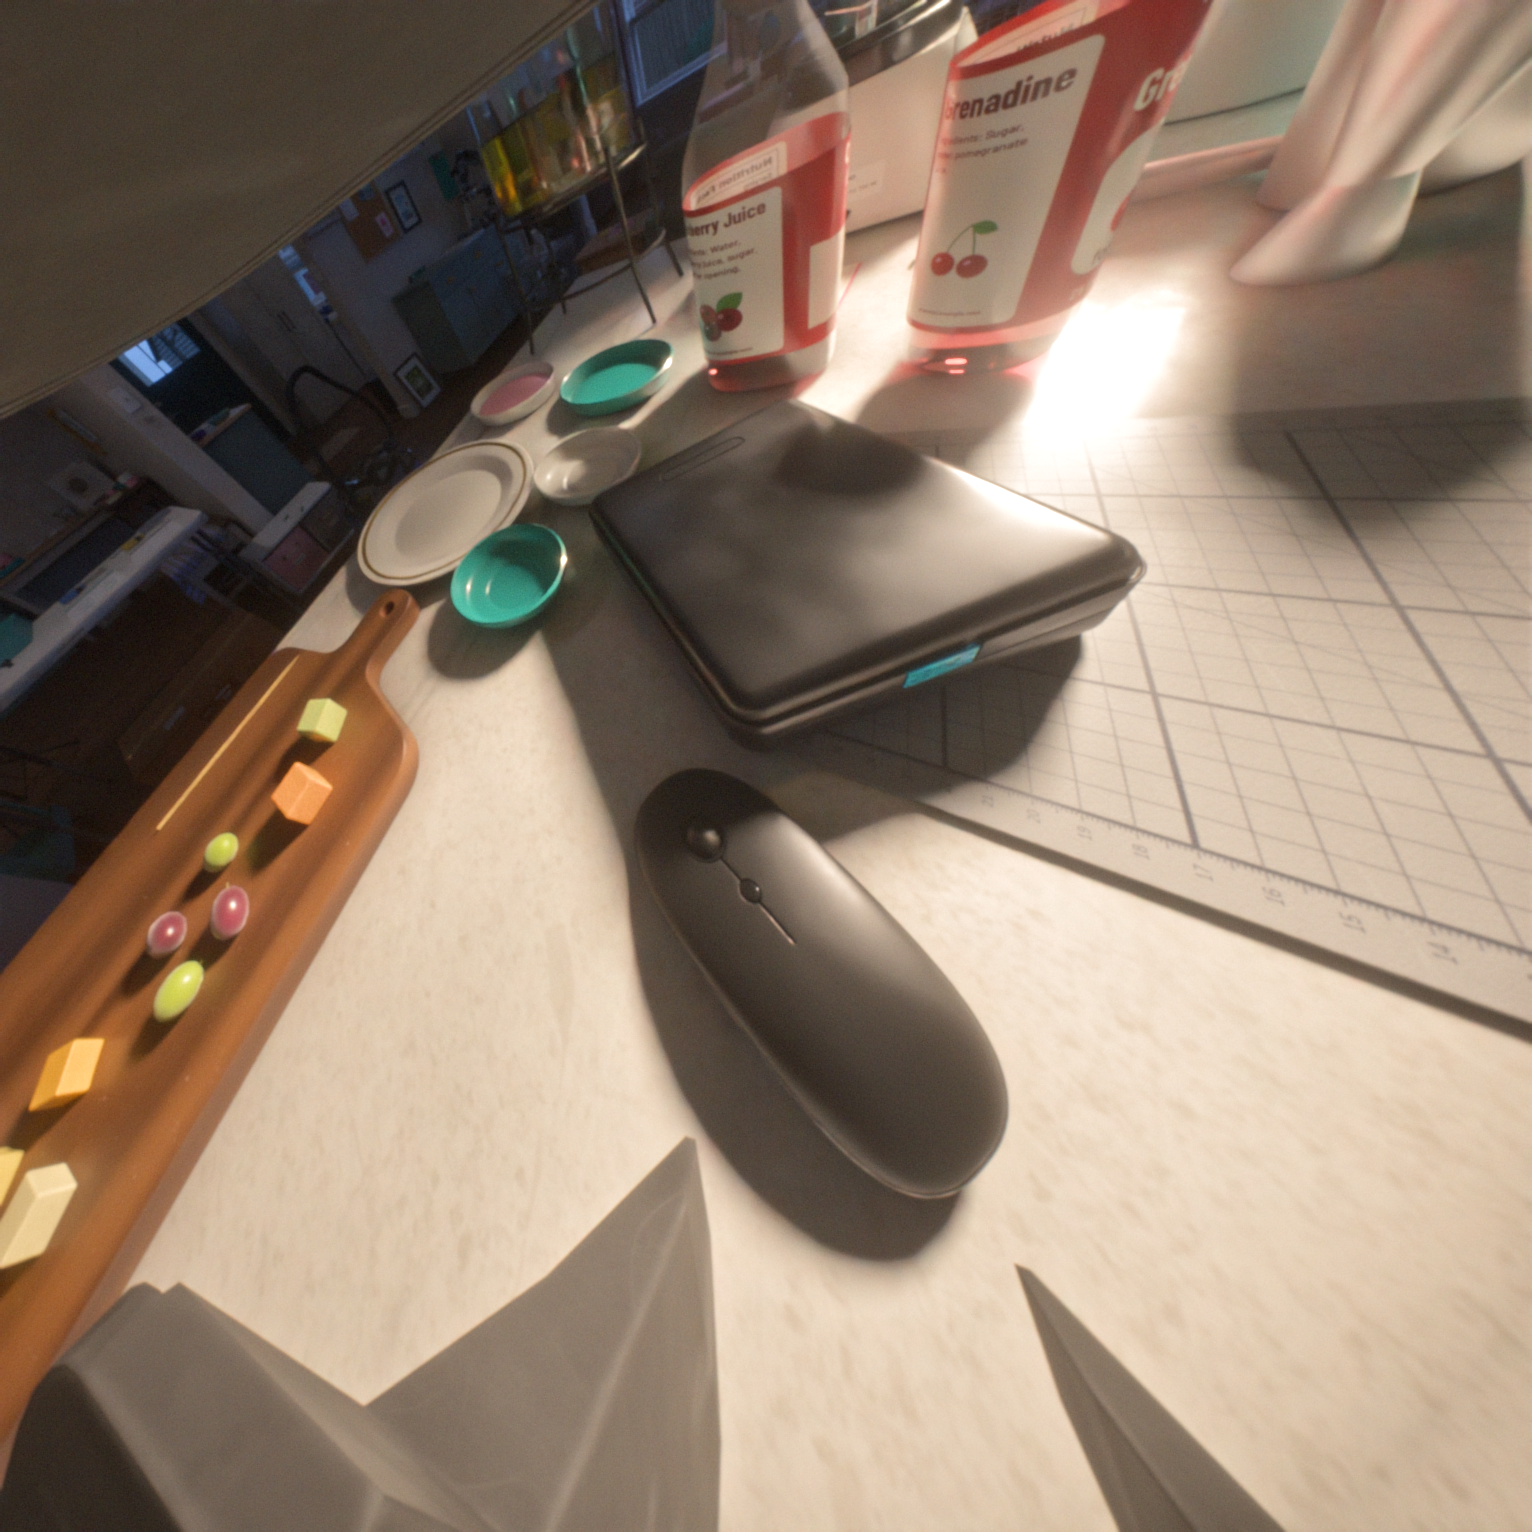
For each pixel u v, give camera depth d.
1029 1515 0.084
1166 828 0.126
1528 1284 0.078
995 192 0.204
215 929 0.216
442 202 3.508
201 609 2.862
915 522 0.172
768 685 0.158
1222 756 0.129
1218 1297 0.088
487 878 0.202
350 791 0.251
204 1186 0.175
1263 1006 0.105
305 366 1.907
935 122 0.364
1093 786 0.137
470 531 0.397
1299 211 0.205
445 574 0.379
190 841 0.284
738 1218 0.118
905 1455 0.091
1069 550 0.143
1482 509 0.138
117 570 1.690
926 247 0.241
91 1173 0.182
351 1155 0.161
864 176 0.402
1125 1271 0.093
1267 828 0.118
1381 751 0.118
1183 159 0.280
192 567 2.298
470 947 0.187
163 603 3.296
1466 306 0.175
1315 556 0.148
